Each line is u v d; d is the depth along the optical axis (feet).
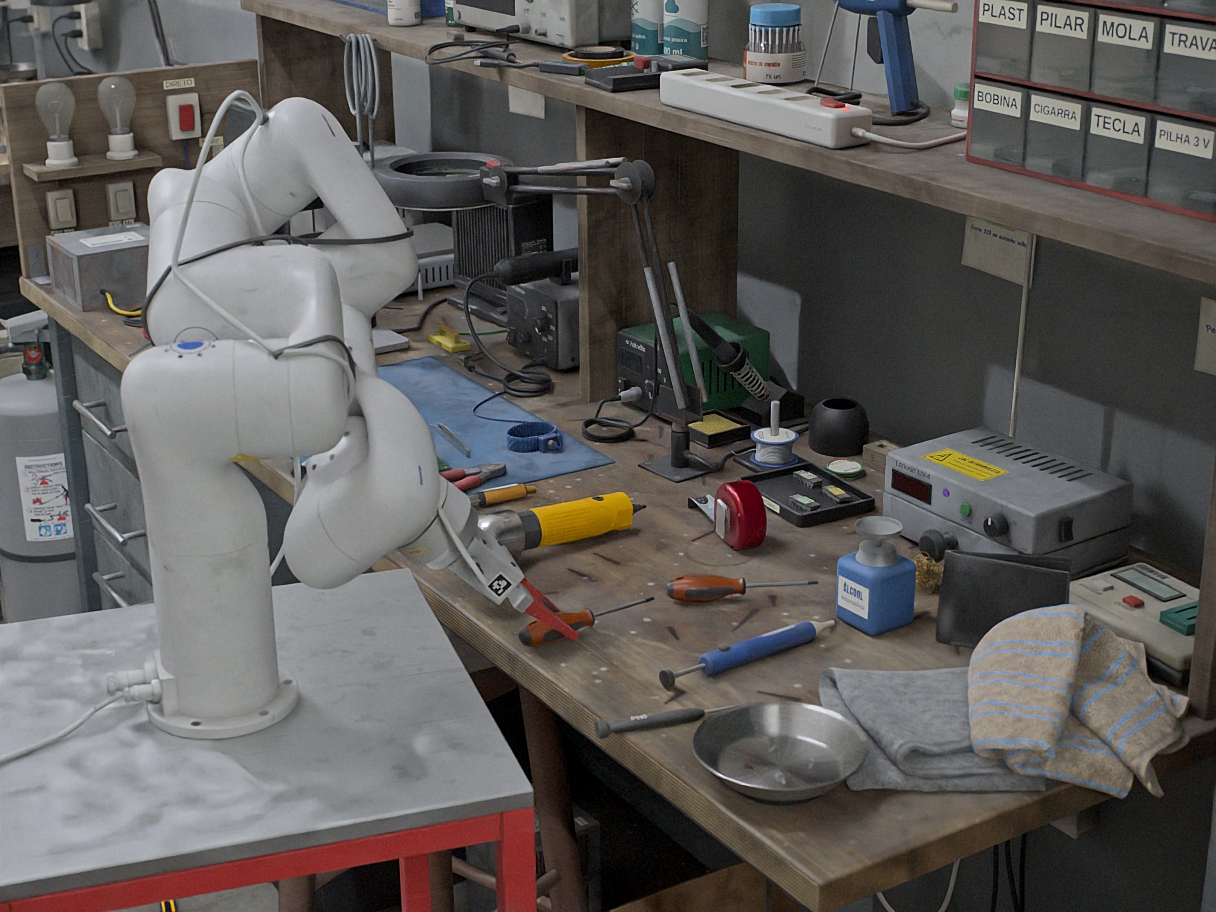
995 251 6.900
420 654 5.472
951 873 7.885
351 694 5.248
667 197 7.674
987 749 4.924
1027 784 4.882
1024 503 5.961
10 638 5.599
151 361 4.790
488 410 7.681
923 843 4.678
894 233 7.381
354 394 5.137
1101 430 6.648
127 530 9.539
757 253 8.176
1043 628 5.147
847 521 6.579
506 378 7.928
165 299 4.997
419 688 5.277
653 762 5.079
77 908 4.487
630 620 5.864
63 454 10.389
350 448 5.201
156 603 5.026
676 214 7.723
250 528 4.940
